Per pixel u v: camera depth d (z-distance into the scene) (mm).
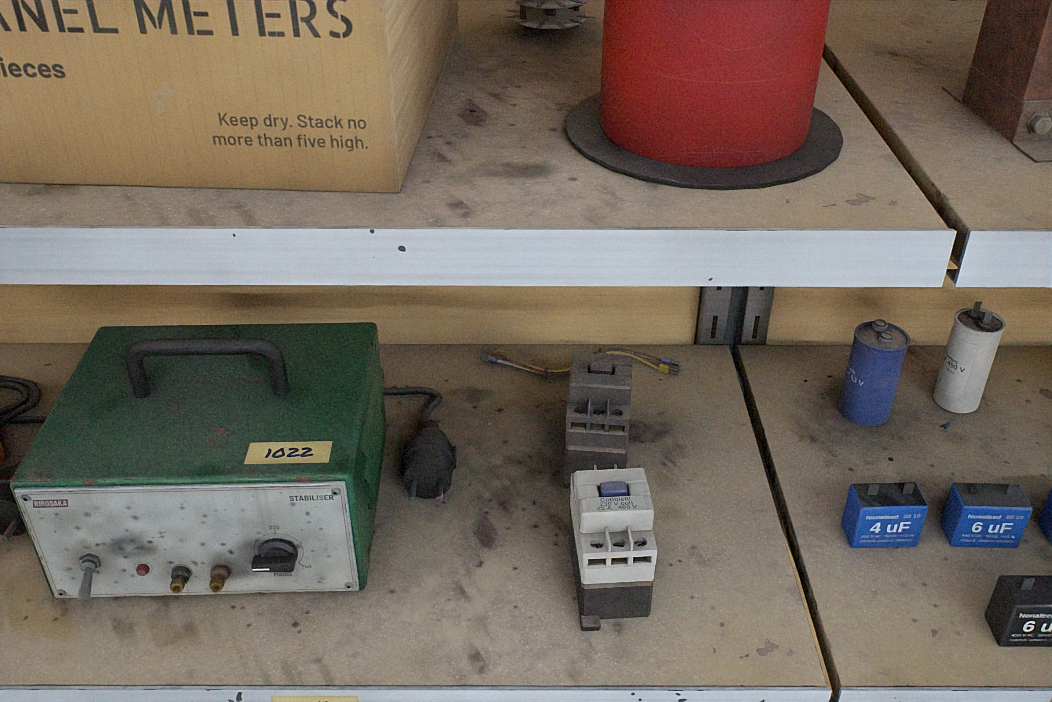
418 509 726
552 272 437
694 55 444
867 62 608
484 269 436
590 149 490
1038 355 892
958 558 689
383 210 442
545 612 648
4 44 424
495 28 660
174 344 635
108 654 619
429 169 477
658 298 898
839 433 800
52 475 593
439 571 677
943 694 601
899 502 679
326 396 657
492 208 444
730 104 455
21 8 416
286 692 598
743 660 618
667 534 707
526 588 665
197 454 609
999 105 515
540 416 816
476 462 769
